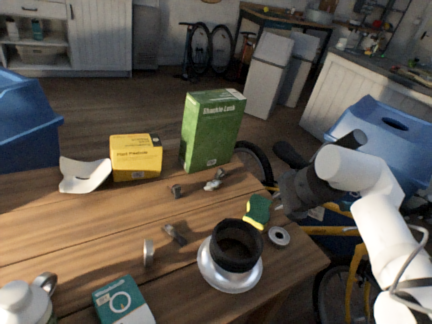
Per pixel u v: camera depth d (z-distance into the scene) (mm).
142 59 3227
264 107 2884
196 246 668
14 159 923
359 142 487
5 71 939
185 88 3231
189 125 804
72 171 775
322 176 479
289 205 623
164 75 3424
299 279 654
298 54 3060
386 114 1485
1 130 838
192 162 858
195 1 3436
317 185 523
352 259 1051
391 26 5332
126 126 2312
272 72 2673
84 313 502
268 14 3523
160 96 2916
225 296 583
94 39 2694
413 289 320
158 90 3027
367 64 2283
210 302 566
